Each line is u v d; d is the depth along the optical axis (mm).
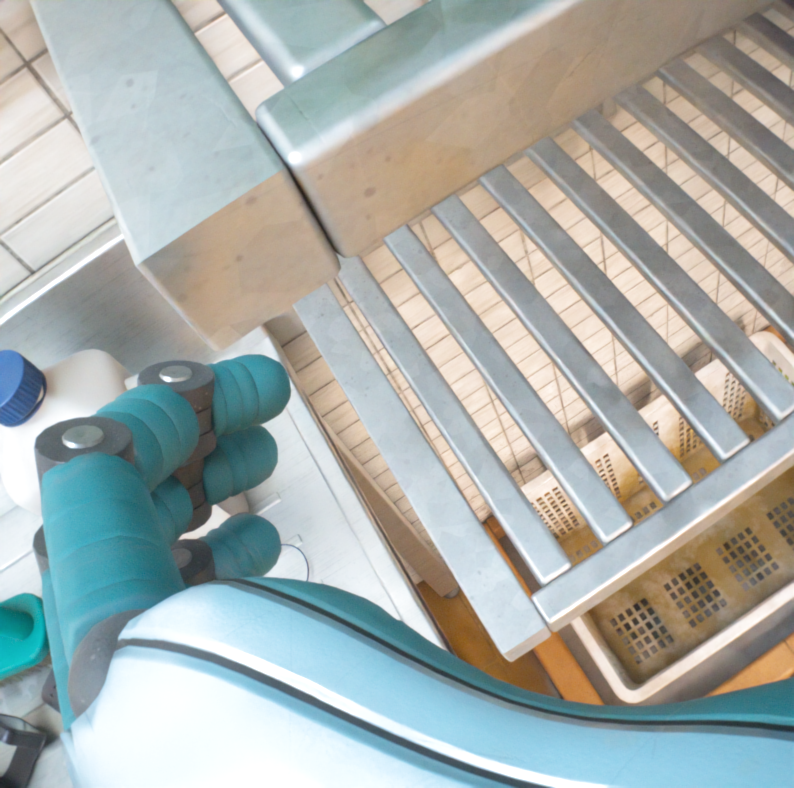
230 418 126
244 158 136
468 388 1078
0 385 491
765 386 472
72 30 175
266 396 129
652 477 468
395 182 147
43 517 92
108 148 149
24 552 748
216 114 144
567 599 449
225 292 146
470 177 155
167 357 733
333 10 150
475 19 137
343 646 61
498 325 1003
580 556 1401
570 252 553
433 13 141
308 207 143
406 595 629
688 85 593
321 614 64
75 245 619
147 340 705
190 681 60
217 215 133
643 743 52
